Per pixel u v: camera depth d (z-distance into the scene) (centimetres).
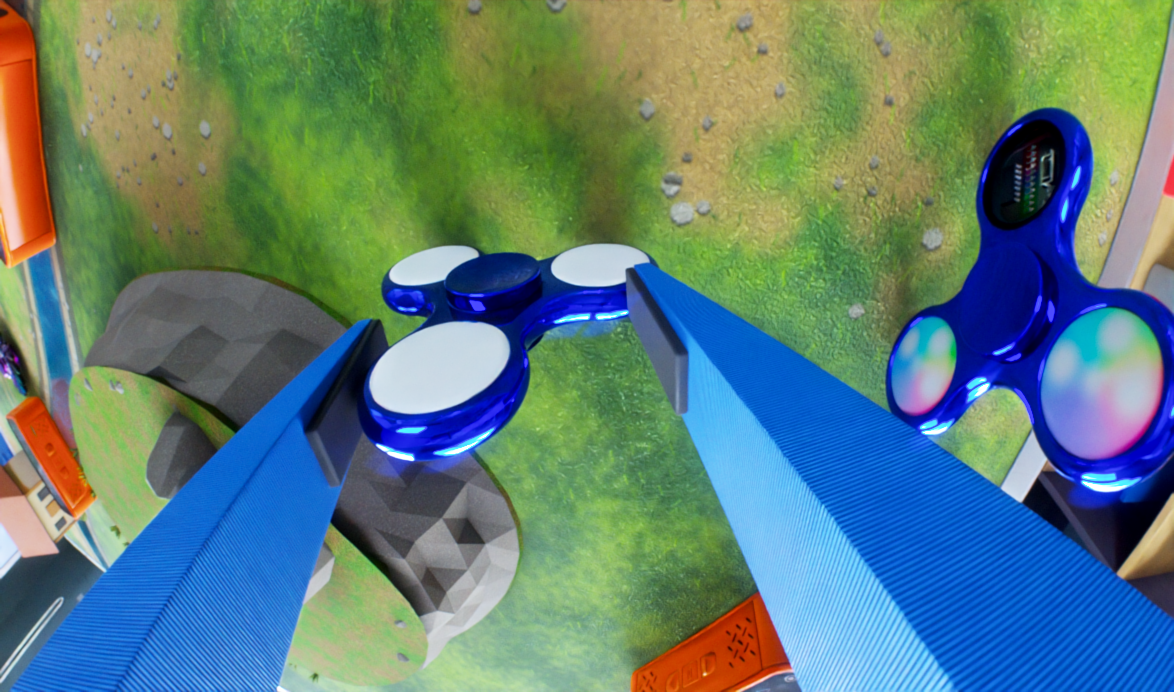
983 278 7.7
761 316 11.4
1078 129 5.8
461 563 15.1
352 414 6.3
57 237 15.5
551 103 10.0
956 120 8.4
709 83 9.2
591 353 12.8
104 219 14.2
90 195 13.8
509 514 16.4
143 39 10.4
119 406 12.4
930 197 9.3
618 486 15.1
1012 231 7.3
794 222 10.2
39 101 12.0
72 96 11.7
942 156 8.8
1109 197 7.9
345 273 13.1
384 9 9.5
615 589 17.9
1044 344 6.1
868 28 8.0
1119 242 8.2
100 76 11.2
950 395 8.3
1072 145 5.9
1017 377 6.6
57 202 14.5
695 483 14.4
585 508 15.9
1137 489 66.0
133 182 13.0
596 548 16.8
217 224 13.2
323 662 18.4
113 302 16.5
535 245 11.6
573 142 10.3
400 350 7.0
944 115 8.4
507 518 16.4
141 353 12.3
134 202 13.5
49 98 11.9
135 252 14.6
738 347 5.0
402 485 13.8
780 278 10.9
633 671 21.1
